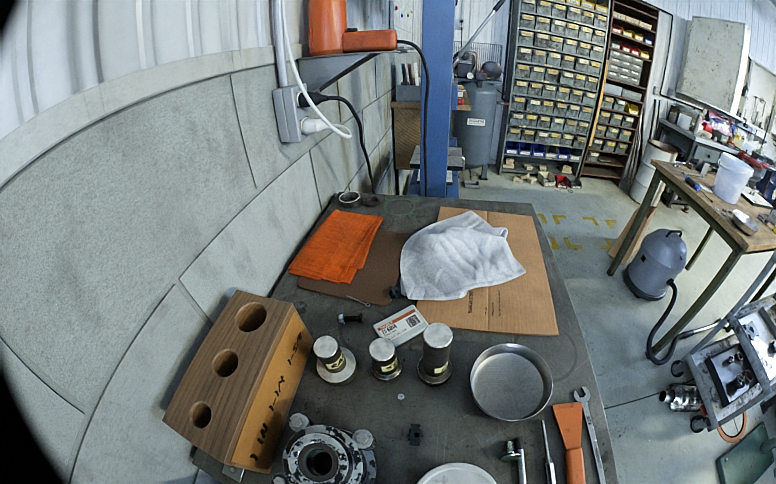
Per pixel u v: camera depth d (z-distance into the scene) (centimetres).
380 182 128.9
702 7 154.9
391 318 38.2
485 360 32.3
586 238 188.6
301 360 29.7
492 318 39.2
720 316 106.4
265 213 41.4
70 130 7.4
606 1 172.4
